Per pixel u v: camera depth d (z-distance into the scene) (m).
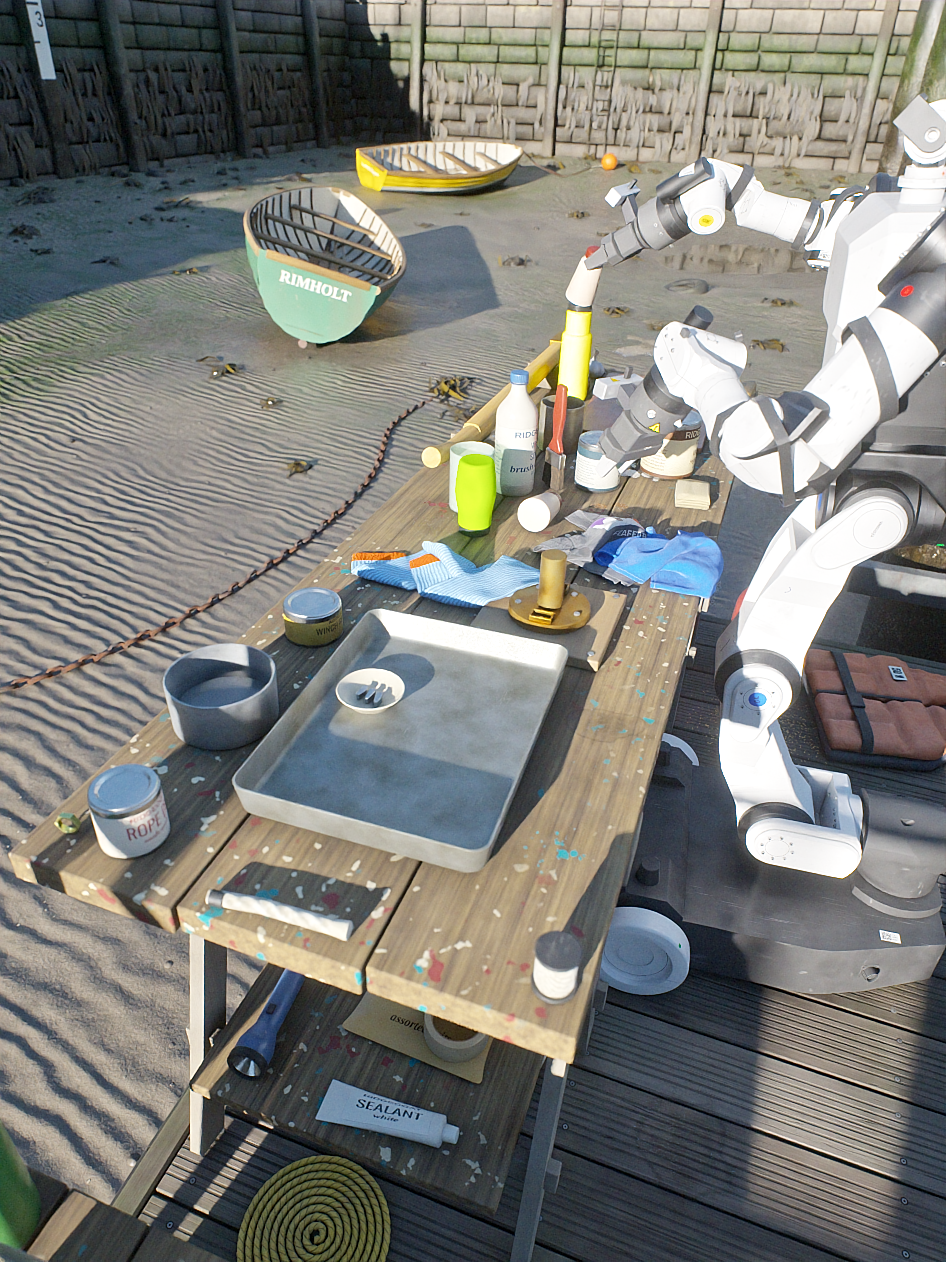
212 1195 1.379
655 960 1.650
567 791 1.023
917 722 2.299
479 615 1.308
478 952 0.835
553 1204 1.382
